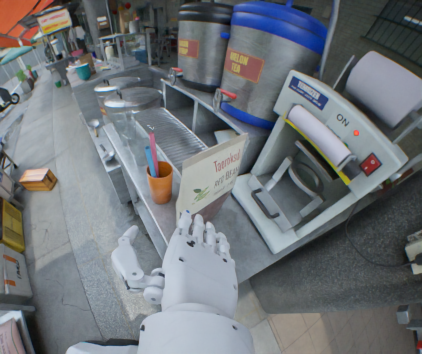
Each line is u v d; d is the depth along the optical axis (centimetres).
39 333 113.6
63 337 113.0
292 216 41.3
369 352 94.2
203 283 12.7
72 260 128.4
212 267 14.6
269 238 40.7
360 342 99.3
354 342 100.4
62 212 140.9
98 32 95.0
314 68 13.2
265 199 41.3
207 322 7.8
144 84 96.1
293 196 43.2
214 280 13.5
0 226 104.3
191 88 42.4
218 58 27.5
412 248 14.3
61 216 139.8
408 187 12.6
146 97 62.9
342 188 30.6
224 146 23.5
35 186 142.0
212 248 18.6
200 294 11.9
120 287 122.1
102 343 102.7
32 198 148.5
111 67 85.9
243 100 29.4
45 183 137.7
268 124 32.7
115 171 95.4
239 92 28.0
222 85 30.8
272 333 110.2
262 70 19.0
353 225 35.2
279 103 20.8
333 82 101.1
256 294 116.9
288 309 85.7
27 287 118.0
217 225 45.1
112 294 120.9
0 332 87.8
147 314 116.9
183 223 19.4
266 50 13.8
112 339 104.9
